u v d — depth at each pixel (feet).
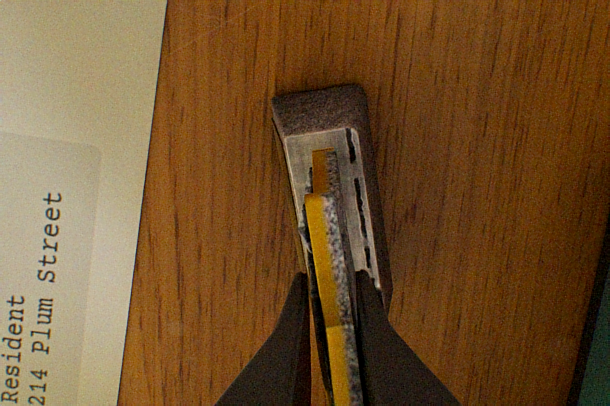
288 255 1.237
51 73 1.120
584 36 1.115
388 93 1.142
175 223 1.214
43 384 1.315
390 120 1.157
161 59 1.118
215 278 1.250
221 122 1.154
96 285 1.247
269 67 1.125
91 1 1.083
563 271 1.255
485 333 1.296
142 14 1.091
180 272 1.245
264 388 0.792
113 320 1.271
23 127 1.149
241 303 1.268
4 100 1.133
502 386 1.336
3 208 1.196
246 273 1.248
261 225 1.217
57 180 1.180
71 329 1.276
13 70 1.117
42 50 1.107
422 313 1.280
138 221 1.207
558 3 1.098
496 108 1.153
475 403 1.348
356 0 1.092
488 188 1.200
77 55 1.111
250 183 1.191
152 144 1.165
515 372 1.326
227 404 0.777
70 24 1.094
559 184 1.199
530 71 1.133
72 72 1.120
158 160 1.175
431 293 1.267
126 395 1.331
